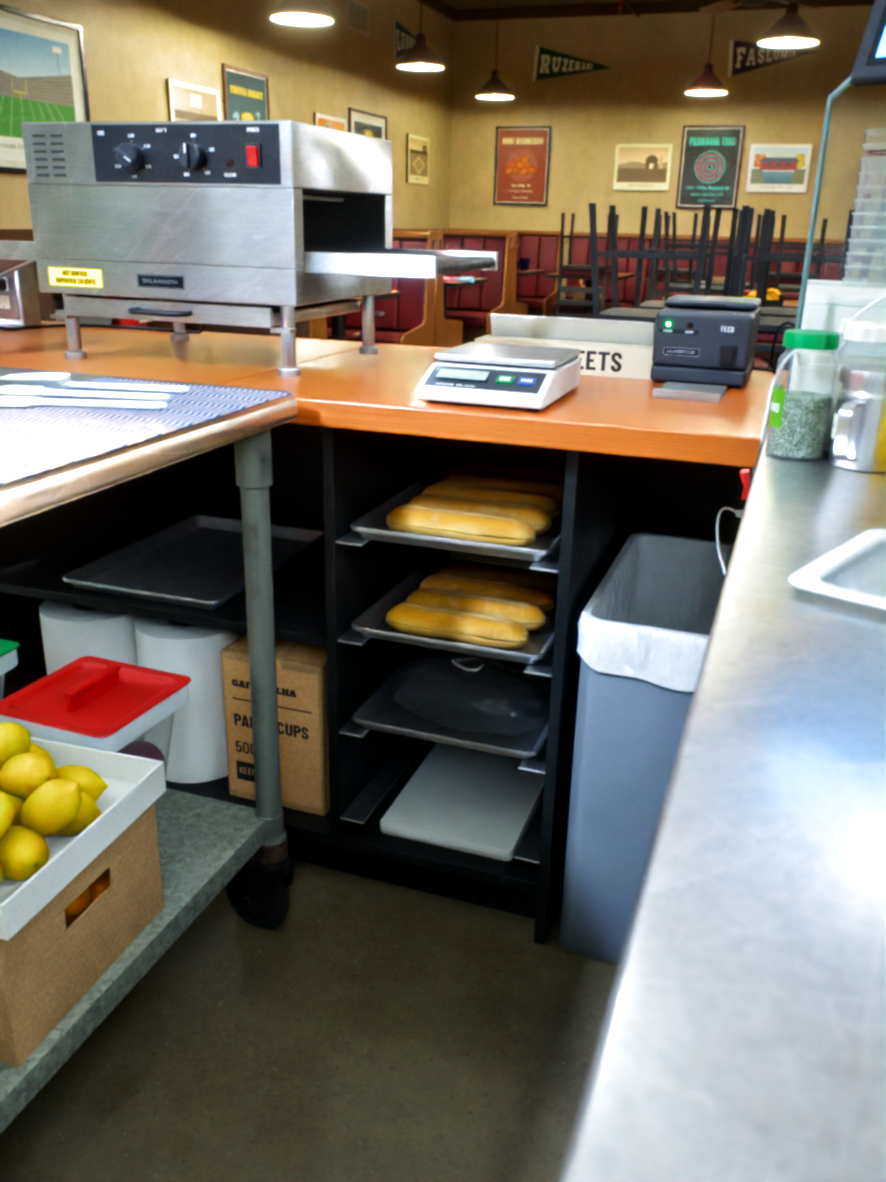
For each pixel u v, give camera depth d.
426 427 1.414
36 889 1.099
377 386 1.582
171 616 1.746
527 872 1.686
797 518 0.830
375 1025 1.517
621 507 1.842
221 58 5.698
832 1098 0.277
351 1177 1.276
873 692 0.522
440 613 1.629
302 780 1.817
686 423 1.349
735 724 0.484
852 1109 0.274
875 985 0.319
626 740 1.512
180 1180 1.266
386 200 1.858
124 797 1.248
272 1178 1.272
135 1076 1.417
